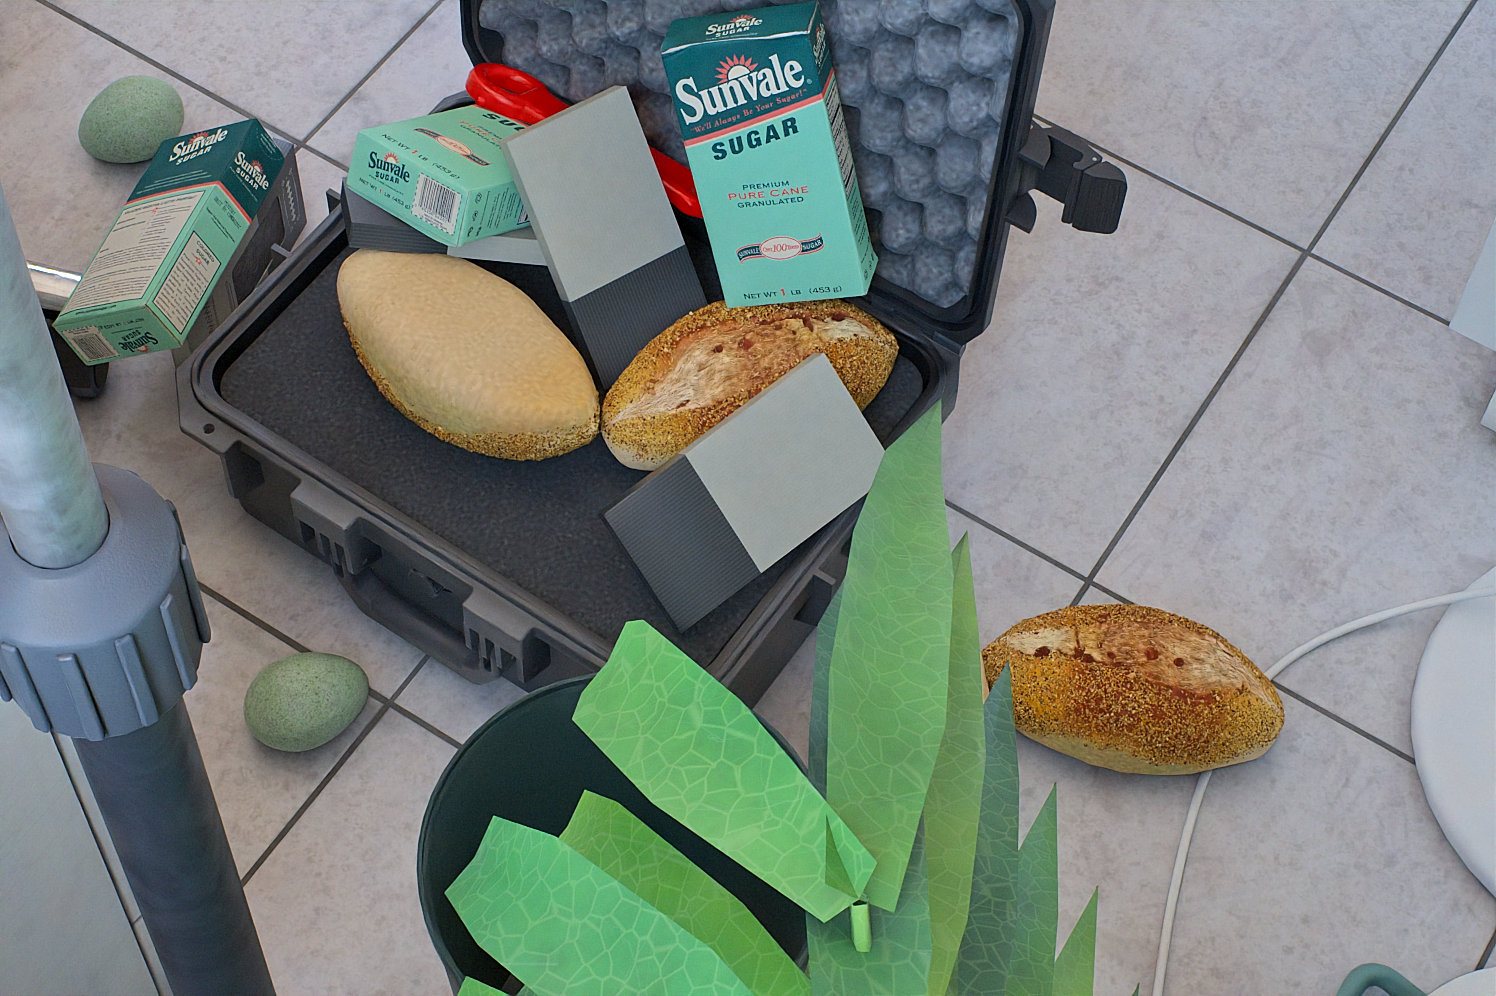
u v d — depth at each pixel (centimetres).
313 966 154.5
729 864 147.1
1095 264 184.8
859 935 50.6
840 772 52.3
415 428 160.8
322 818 159.7
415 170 155.9
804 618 159.6
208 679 164.6
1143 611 161.6
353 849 158.6
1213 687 158.8
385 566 163.0
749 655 151.7
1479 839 158.8
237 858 158.0
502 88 169.7
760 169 151.1
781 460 153.5
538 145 156.6
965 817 60.5
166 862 63.3
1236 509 174.0
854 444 155.0
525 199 157.7
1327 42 197.0
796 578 154.0
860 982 50.3
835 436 154.6
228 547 169.9
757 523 153.3
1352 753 164.4
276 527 169.6
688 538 151.9
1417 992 153.9
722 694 54.1
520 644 152.1
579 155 157.9
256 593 168.1
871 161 158.6
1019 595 169.9
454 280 157.7
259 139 172.1
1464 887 159.6
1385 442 177.3
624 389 156.5
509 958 52.8
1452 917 158.5
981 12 144.1
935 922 57.5
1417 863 160.4
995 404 178.0
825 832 51.2
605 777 142.8
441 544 155.1
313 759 161.8
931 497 63.2
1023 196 152.8
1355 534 173.2
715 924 57.1
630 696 56.5
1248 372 180.2
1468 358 181.4
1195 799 161.6
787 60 147.0
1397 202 188.8
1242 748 160.0
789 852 51.4
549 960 52.4
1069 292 183.4
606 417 157.0
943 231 156.9
